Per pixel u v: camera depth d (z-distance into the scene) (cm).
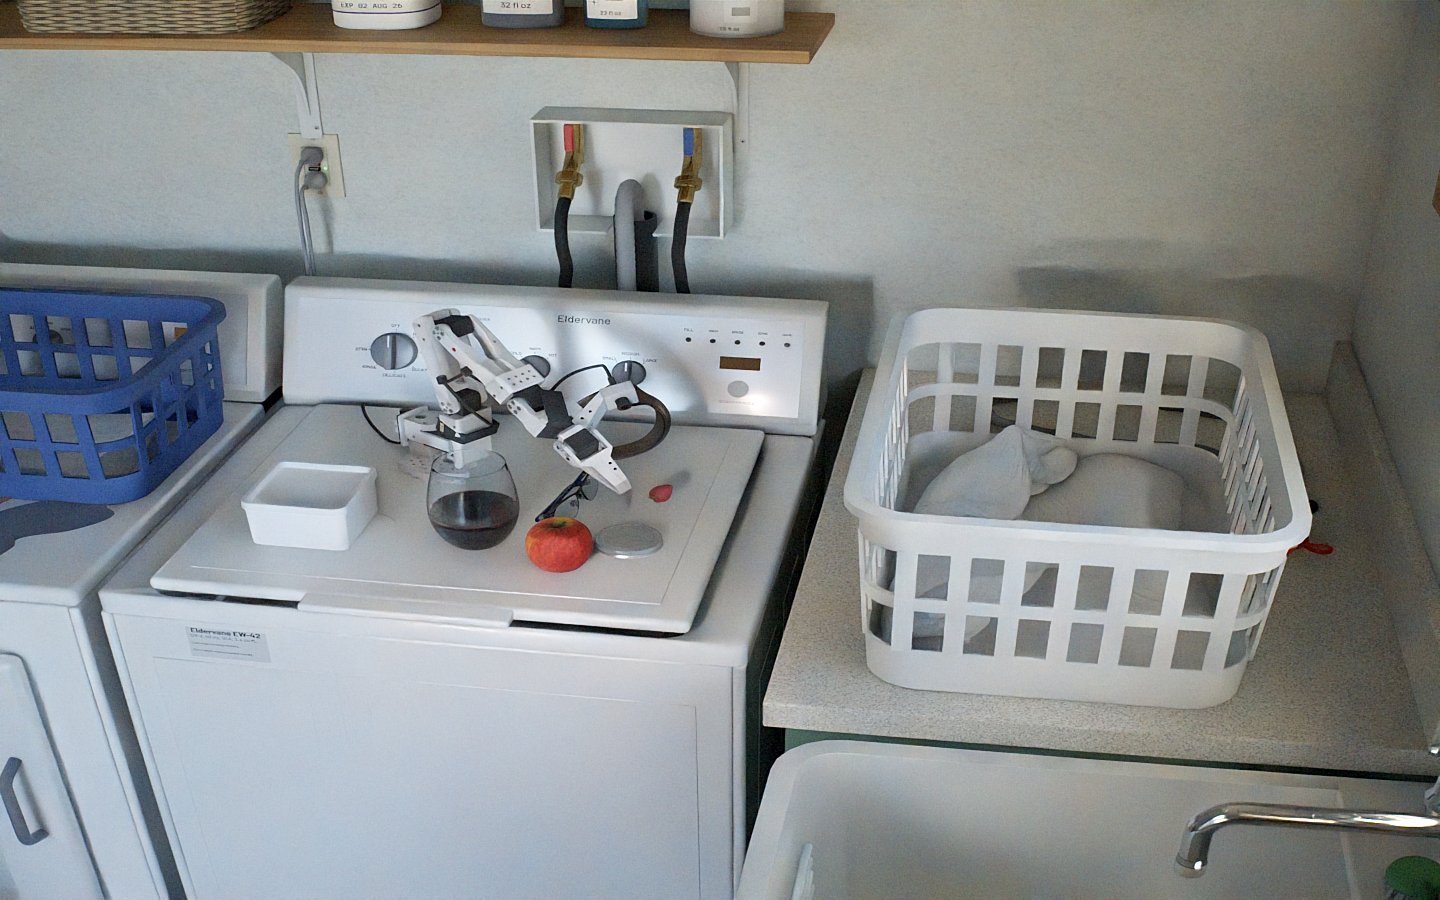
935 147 226.6
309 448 218.6
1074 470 209.3
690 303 225.1
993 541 158.4
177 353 208.4
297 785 201.9
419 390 231.7
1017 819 168.4
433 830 202.7
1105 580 183.6
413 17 209.7
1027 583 181.1
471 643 184.6
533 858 202.8
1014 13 214.7
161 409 209.6
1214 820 126.7
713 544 195.7
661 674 182.9
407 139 237.6
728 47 199.6
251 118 239.4
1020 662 167.4
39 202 252.6
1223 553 155.3
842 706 169.7
